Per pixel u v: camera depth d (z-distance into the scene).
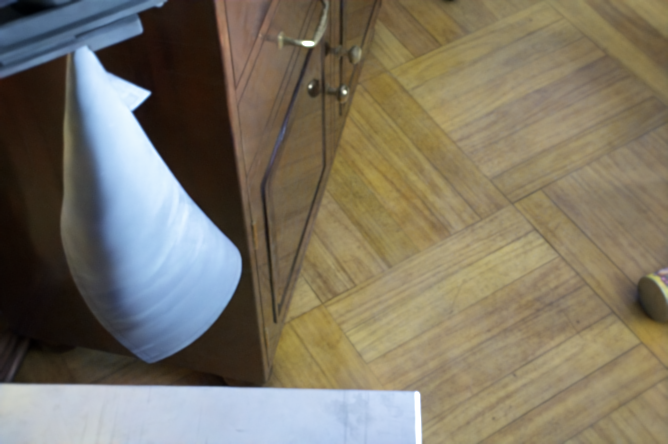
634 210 1.621
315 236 1.584
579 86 1.796
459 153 1.696
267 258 1.182
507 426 1.383
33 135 0.981
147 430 0.563
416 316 1.493
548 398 1.411
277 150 1.107
